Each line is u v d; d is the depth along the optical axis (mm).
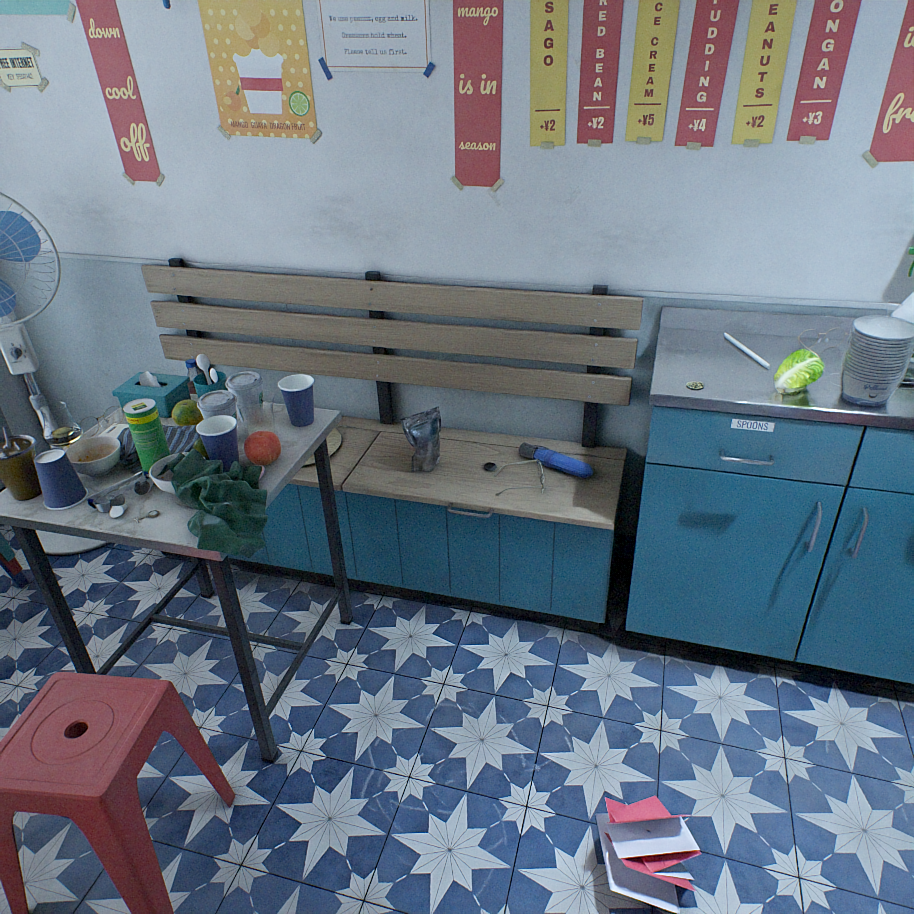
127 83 2133
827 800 1771
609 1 1705
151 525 1548
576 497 2073
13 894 1530
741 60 1696
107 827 1383
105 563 2603
